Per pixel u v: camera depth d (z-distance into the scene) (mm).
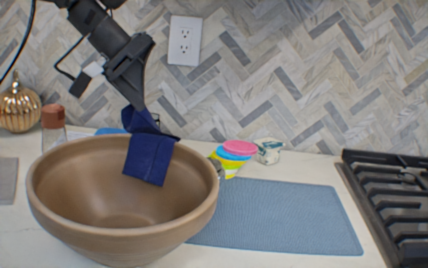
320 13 873
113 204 621
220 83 948
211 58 927
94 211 597
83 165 609
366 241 622
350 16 870
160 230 411
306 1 865
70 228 393
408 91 924
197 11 890
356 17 869
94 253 425
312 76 928
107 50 570
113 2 543
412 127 958
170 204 610
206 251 570
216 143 1003
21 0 891
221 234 614
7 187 636
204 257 555
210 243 587
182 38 908
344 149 908
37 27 917
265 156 890
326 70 921
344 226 663
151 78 953
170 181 627
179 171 621
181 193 605
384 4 851
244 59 924
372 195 717
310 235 630
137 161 641
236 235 615
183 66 938
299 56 914
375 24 871
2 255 474
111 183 632
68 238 400
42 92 980
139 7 891
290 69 926
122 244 399
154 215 614
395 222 612
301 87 940
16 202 617
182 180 613
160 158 628
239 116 975
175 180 622
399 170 814
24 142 868
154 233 408
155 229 409
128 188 638
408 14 853
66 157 587
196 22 893
